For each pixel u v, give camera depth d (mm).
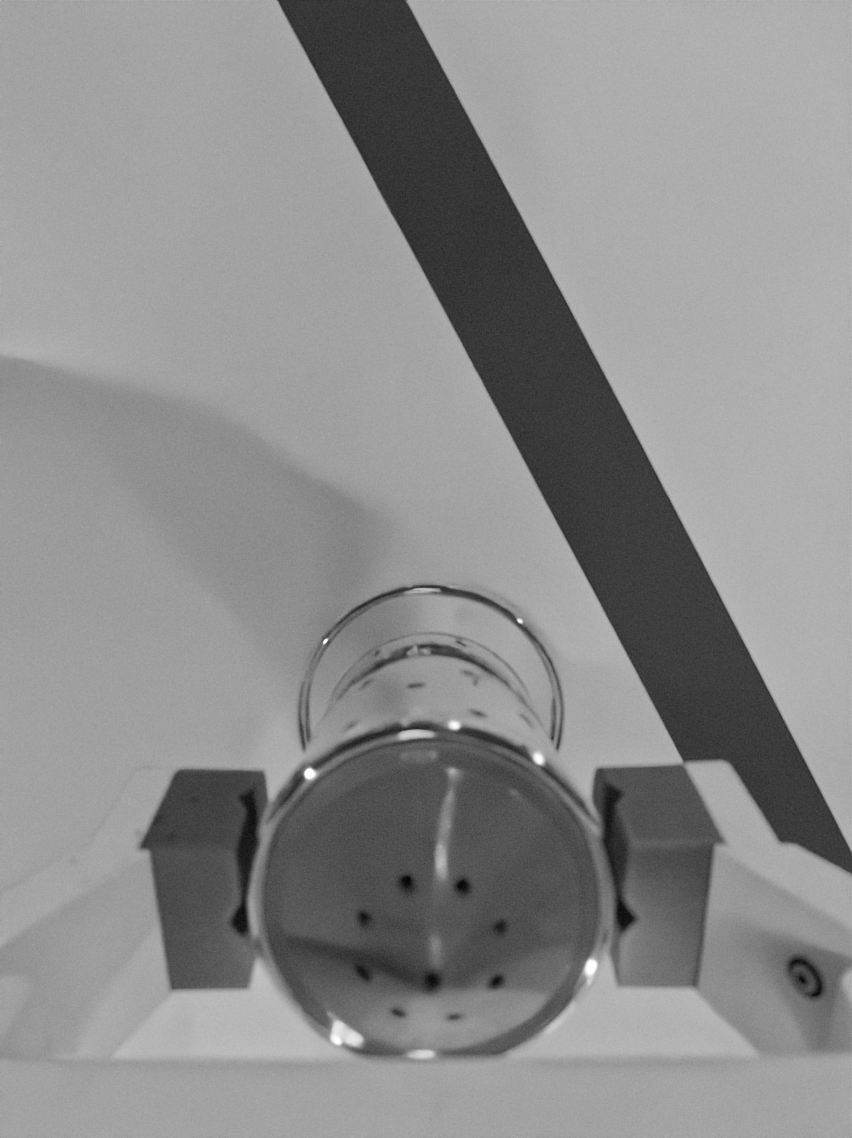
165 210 155
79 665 161
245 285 156
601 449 156
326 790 81
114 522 159
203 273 156
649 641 158
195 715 161
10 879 164
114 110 154
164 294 156
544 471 157
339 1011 81
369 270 155
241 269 155
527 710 109
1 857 164
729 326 154
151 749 162
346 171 154
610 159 153
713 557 157
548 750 93
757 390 155
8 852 164
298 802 82
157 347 157
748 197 153
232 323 156
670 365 155
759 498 156
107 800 163
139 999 83
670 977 87
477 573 158
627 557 157
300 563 159
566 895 80
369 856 77
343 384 156
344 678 136
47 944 73
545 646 156
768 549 157
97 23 153
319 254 155
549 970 80
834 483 156
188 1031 166
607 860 83
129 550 159
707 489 157
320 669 154
